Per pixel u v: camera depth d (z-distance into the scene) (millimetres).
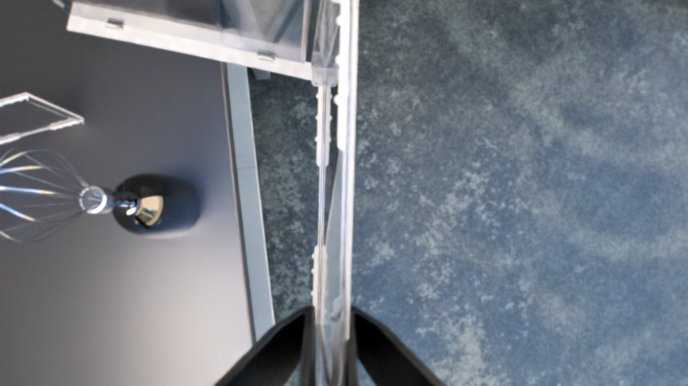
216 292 487
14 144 487
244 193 1090
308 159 1333
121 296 483
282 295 1310
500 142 1355
